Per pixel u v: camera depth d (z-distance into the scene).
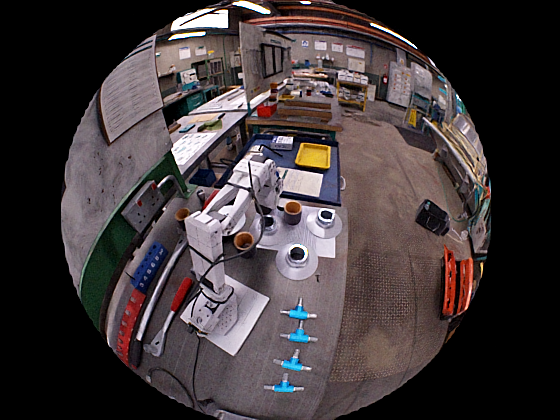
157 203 0.500
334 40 4.237
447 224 1.324
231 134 2.133
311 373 0.275
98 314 0.241
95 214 0.283
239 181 0.298
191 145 0.971
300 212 0.522
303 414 0.183
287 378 0.264
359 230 1.554
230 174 0.393
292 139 0.935
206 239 0.228
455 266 1.022
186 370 0.265
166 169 0.554
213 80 3.609
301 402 0.218
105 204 0.316
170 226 0.564
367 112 3.992
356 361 0.827
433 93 4.054
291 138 0.943
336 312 0.371
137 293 0.388
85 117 0.153
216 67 3.547
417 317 0.940
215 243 0.236
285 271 0.445
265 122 1.184
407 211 1.676
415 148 2.720
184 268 0.460
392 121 3.681
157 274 0.442
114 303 0.351
